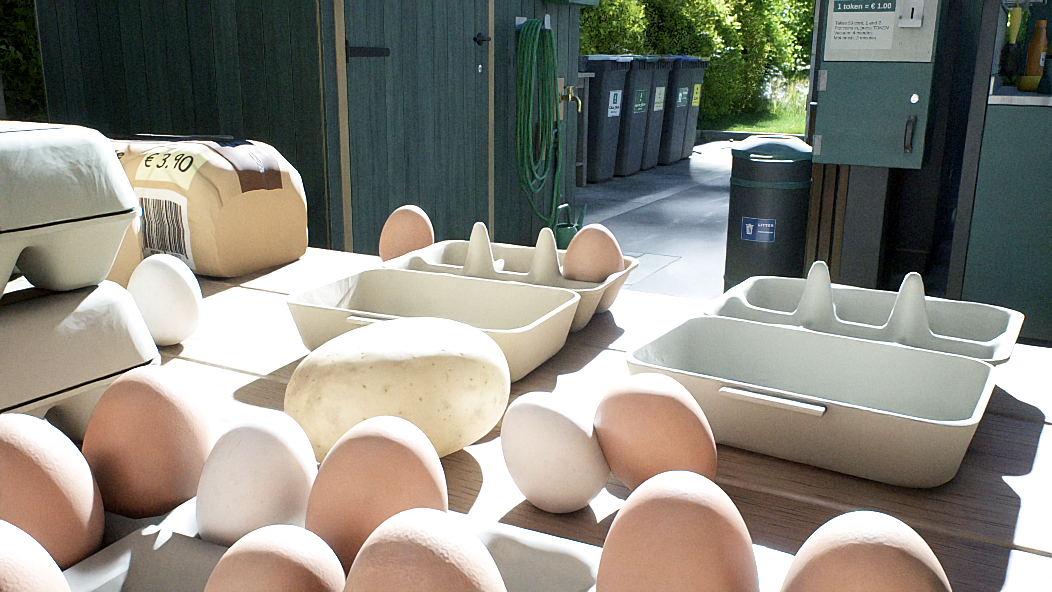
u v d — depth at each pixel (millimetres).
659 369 410
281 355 536
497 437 425
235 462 286
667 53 11598
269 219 746
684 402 345
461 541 214
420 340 378
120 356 404
